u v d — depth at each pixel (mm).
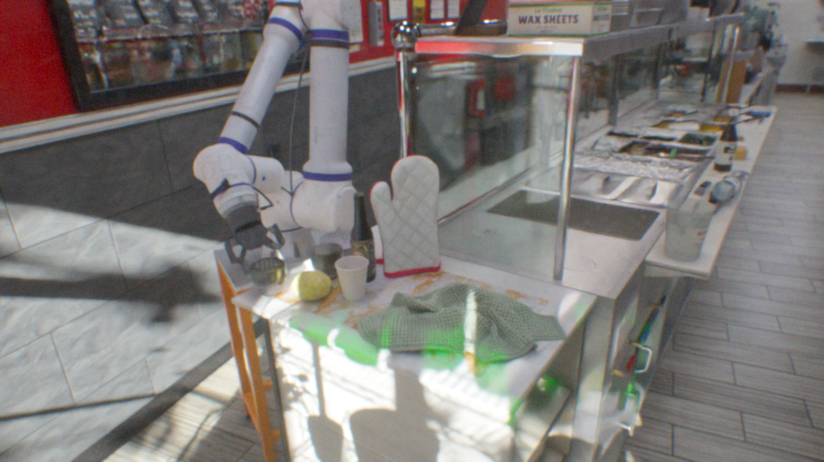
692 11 2127
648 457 1989
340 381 1258
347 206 1718
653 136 2771
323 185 1666
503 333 1097
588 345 1332
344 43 1603
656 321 2148
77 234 1836
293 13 1607
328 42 1578
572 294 1274
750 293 3093
